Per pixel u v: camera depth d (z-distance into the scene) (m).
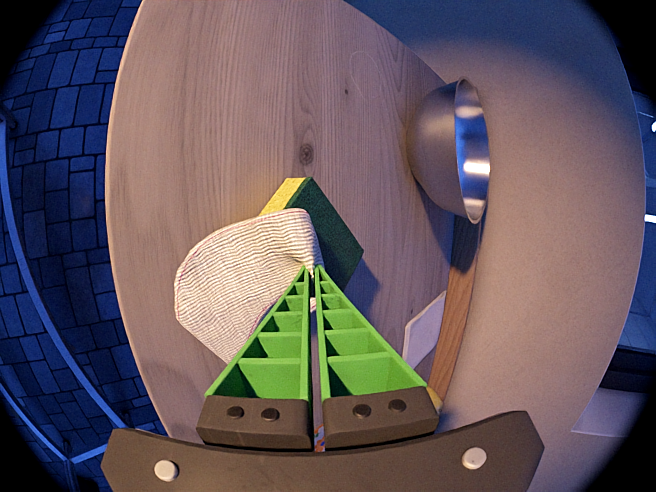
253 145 0.194
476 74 0.456
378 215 0.324
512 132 0.434
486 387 0.529
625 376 0.319
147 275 0.151
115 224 0.131
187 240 0.170
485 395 0.529
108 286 0.712
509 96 0.416
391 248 0.357
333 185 0.262
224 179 0.183
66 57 0.395
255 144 0.196
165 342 0.163
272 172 0.211
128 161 0.131
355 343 0.097
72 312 0.603
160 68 0.128
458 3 0.413
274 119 0.203
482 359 0.540
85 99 0.527
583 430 0.293
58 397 0.502
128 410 0.748
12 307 0.392
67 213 0.572
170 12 0.116
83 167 0.591
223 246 0.180
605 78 0.215
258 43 0.175
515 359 0.475
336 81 0.244
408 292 0.417
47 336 0.511
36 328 0.476
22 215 0.428
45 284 0.518
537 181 0.415
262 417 0.056
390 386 0.082
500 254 0.498
